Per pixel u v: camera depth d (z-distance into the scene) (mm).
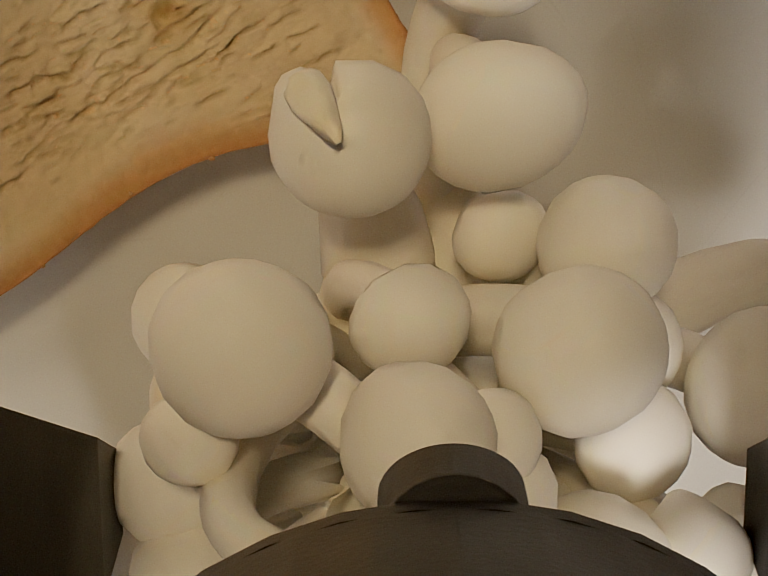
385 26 270
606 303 202
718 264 256
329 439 198
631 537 114
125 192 268
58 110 261
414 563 103
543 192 307
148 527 211
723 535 208
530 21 294
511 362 205
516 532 109
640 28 300
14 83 257
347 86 200
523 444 199
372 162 200
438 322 206
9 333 288
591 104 303
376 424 190
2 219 265
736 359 223
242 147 271
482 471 117
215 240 292
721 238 321
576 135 216
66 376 294
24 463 178
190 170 287
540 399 204
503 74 208
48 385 293
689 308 255
